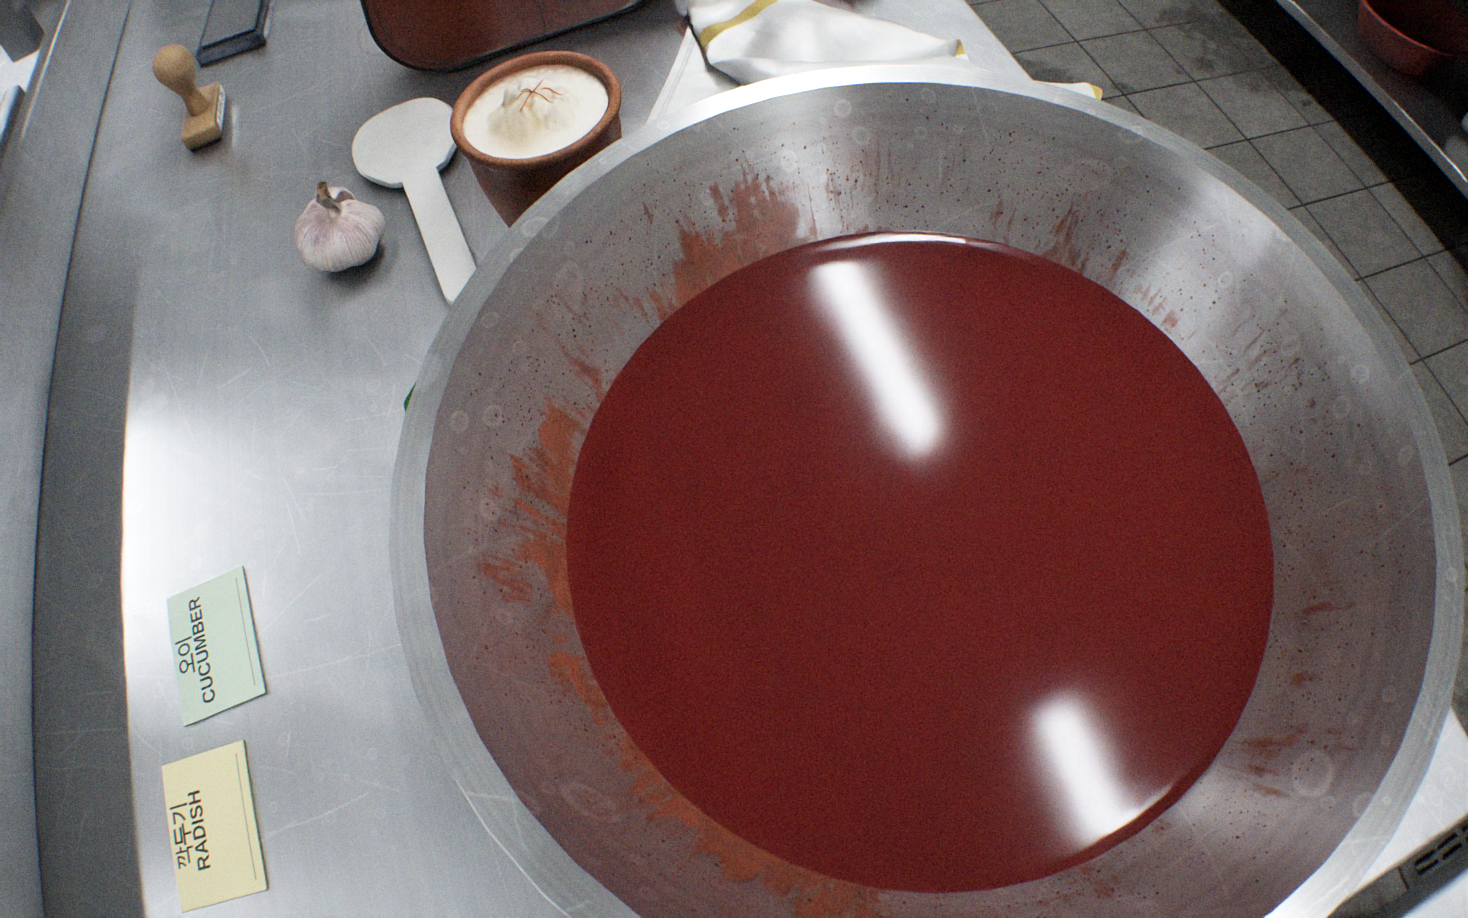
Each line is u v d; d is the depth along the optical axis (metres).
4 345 0.447
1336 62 1.901
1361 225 1.637
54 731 0.386
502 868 0.360
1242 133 1.766
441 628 0.286
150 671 0.402
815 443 0.389
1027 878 0.301
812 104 0.407
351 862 0.360
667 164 0.396
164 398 0.483
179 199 0.566
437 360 0.335
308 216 0.495
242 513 0.444
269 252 0.534
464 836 0.366
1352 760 0.265
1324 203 1.665
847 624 0.350
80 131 0.588
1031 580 0.356
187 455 0.463
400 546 0.299
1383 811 0.243
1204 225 0.383
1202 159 0.378
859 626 0.350
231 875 0.354
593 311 0.393
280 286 0.519
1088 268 0.425
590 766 0.298
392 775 0.379
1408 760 0.250
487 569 0.322
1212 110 1.800
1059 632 0.345
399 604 0.289
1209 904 0.250
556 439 0.377
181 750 0.383
